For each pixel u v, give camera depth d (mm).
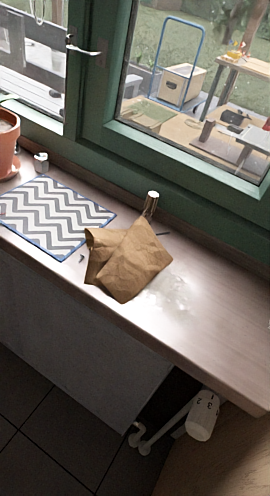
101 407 832
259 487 360
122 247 499
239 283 553
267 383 420
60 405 998
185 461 703
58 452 905
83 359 702
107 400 770
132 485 886
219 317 486
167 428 767
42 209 577
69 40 502
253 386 412
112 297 470
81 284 475
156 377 579
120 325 463
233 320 488
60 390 1032
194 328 461
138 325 444
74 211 593
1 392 987
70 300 576
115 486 875
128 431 987
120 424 836
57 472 870
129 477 898
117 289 469
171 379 736
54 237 530
